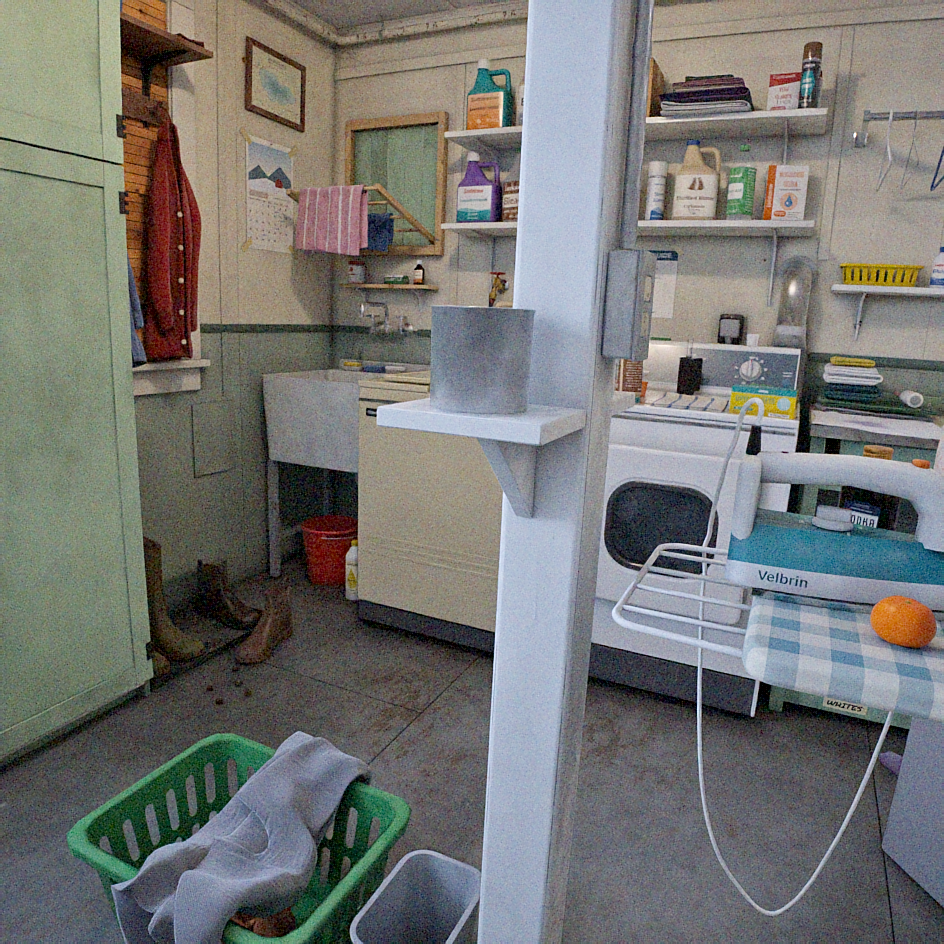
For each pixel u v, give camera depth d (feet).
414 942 3.816
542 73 2.278
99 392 5.748
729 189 7.484
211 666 7.339
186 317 7.592
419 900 3.800
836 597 2.185
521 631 2.698
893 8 6.982
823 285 7.821
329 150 10.153
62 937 3.998
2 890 4.295
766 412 6.168
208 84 7.990
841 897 4.569
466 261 9.659
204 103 7.983
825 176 7.605
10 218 4.871
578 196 2.303
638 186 2.357
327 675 7.285
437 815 5.277
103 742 5.927
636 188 2.355
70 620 5.767
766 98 7.709
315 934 3.205
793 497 8.378
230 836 3.859
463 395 2.184
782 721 6.740
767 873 4.784
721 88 7.065
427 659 7.734
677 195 7.761
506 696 2.782
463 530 7.582
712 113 7.279
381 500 7.978
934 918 4.383
